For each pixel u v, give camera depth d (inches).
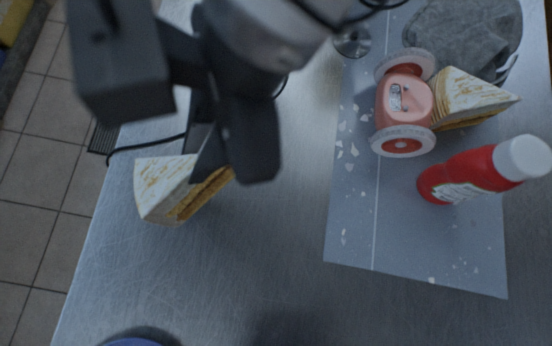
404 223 16.32
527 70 19.10
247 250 15.77
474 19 19.01
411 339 14.85
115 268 15.36
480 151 12.40
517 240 16.27
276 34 5.08
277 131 7.16
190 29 19.30
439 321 15.10
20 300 47.28
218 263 15.56
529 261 16.00
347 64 18.88
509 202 16.82
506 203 16.80
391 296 15.35
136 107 5.69
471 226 16.37
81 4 5.62
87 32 5.39
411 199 16.68
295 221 16.23
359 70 18.78
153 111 5.98
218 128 7.86
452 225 16.36
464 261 15.87
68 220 50.63
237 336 14.68
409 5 20.21
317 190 16.71
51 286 47.89
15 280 48.02
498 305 15.38
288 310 15.05
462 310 15.27
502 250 16.08
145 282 15.22
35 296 47.47
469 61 17.76
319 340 14.73
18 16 56.39
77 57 5.17
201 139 11.49
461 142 17.67
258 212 16.31
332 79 18.60
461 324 15.10
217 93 7.37
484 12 18.94
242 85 6.47
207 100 9.36
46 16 60.80
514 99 15.01
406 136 14.33
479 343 14.90
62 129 54.89
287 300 15.17
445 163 14.13
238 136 6.64
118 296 15.02
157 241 15.77
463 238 16.19
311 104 18.10
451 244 16.09
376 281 15.52
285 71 5.91
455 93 15.02
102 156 53.73
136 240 15.75
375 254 15.85
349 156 17.25
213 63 6.36
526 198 16.90
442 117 15.30
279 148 7.22
